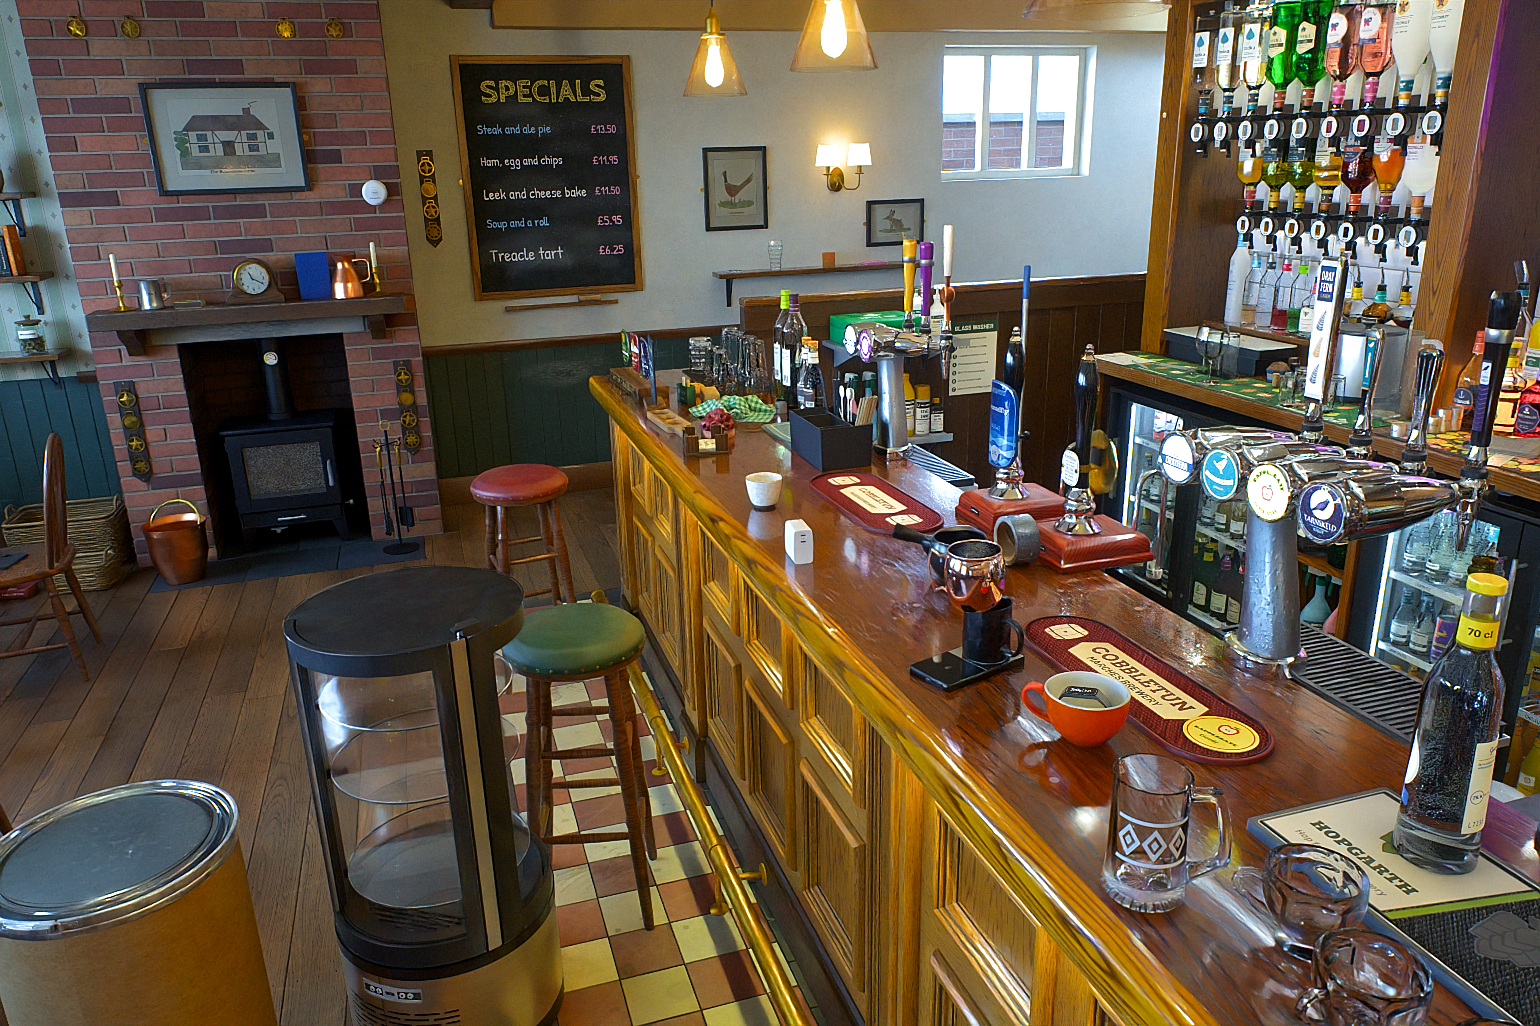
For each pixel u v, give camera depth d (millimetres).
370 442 5306
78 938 1761
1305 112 3457
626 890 2800
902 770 1737
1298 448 1609
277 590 4855
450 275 5668
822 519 2380
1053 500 2298
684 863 2901
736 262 6111
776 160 6013
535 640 2468
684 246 5996
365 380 5216
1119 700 1464
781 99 5925
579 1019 2385
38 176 4999
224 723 3701
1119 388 4104
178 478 5089
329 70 4796
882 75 6056
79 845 1937
